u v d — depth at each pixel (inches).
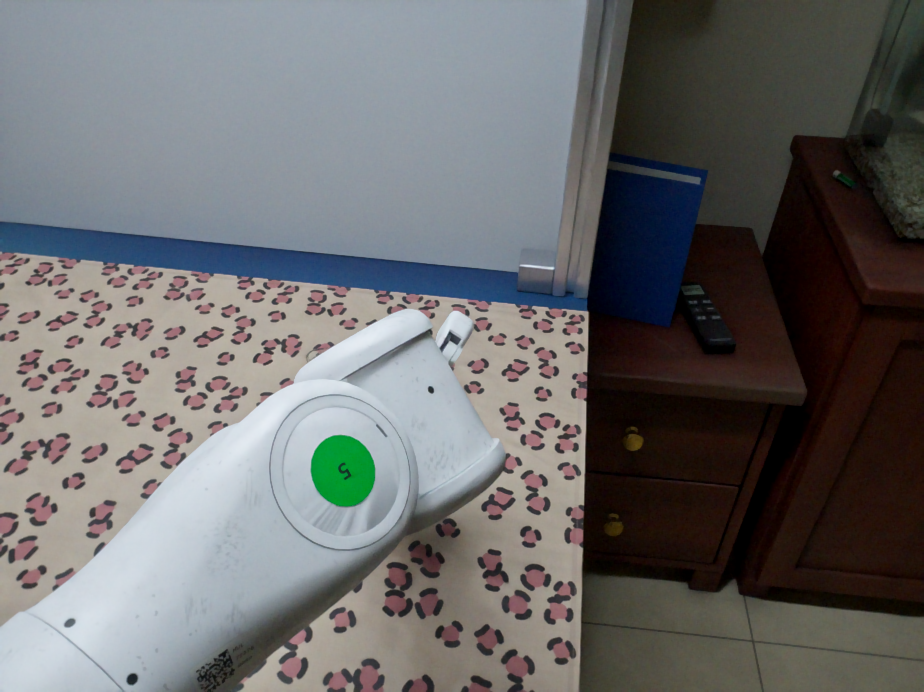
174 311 35.04
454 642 23.33
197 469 12.67
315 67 33.21
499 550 25.82
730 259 55.27
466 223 36.75
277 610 12.27
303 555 12.54
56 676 10.65
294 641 23.24
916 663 55.10
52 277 36.77
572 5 30.36
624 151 57.41
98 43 33.89
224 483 12.35
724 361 46.90
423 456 15.20
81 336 33.59
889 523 51.82
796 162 52.94
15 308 34.93
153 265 37.76
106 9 32.95
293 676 22.44
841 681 53.94
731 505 53.01
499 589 24.72
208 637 11.69
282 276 37.33
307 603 12.57
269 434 12.81
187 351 33.01
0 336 33.46
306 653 22.97
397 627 23.65
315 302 35.79
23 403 30.47
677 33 52.11
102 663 10.93
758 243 60.84
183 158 36.70
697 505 53.35
